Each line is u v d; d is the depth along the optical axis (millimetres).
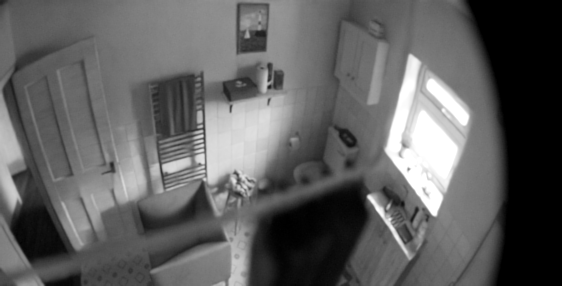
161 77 2139
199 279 2164
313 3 2197
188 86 2175
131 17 1751
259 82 2349
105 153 2110
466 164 1360
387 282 2103
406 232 1970
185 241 2359
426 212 1894
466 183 1380
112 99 2061
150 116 2296
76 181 2136
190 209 2468
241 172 3078
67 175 2077
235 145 2836
